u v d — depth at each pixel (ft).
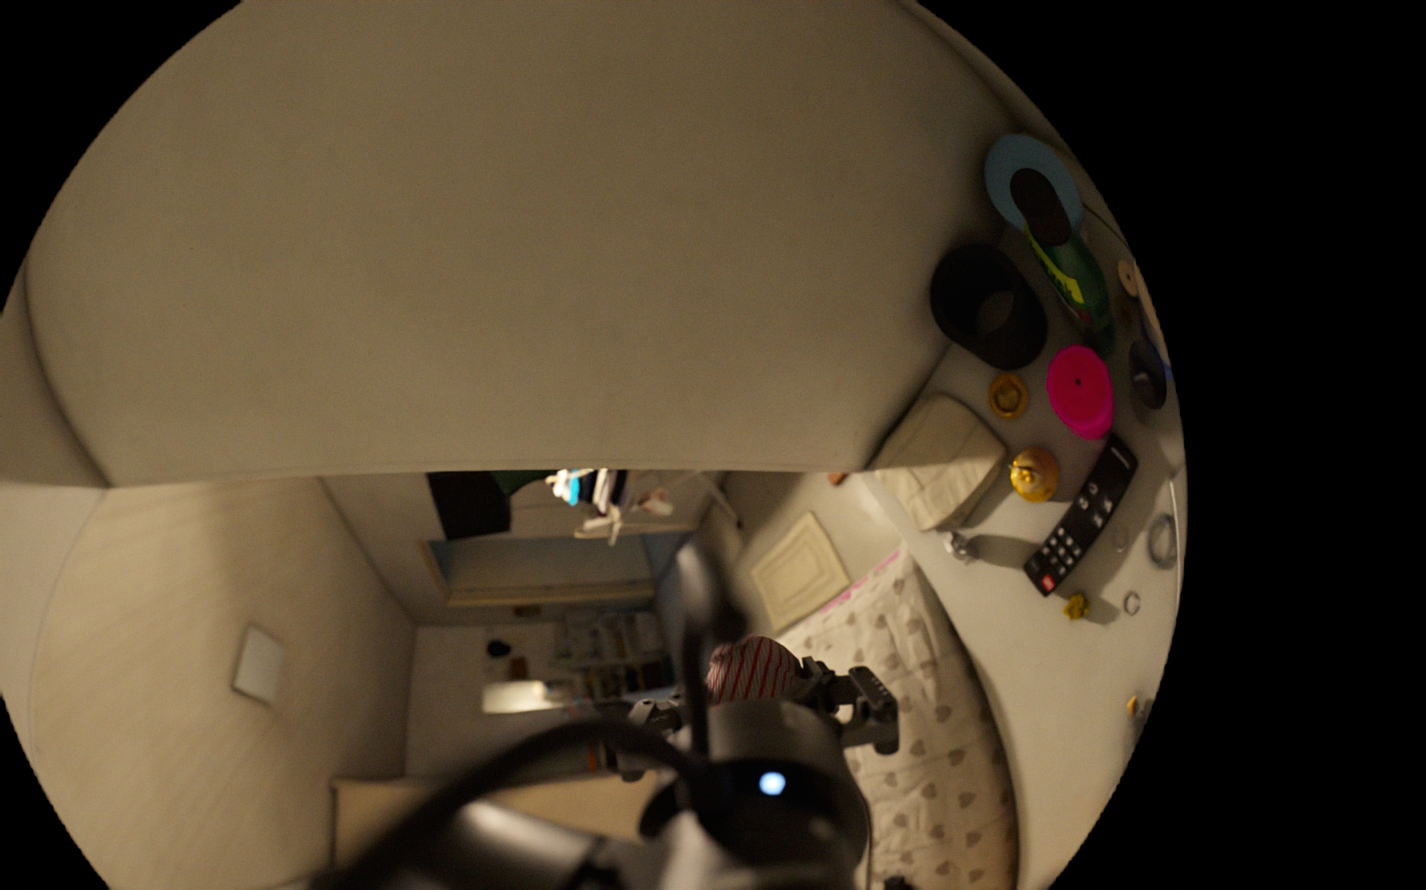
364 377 0.827
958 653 0.854
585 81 0.389
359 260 0.601
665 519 8.108
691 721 0.269
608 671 10.847
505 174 0.527
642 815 0.277
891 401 1.096
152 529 2.079
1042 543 0.539
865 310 0.803
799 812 0.187
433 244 0.615
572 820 4.815
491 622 11.596
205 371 0.668
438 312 0.738
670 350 0.897
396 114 0.383
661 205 0.605
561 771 8.667
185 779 1.666
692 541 8.795
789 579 5.177
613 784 5.322
